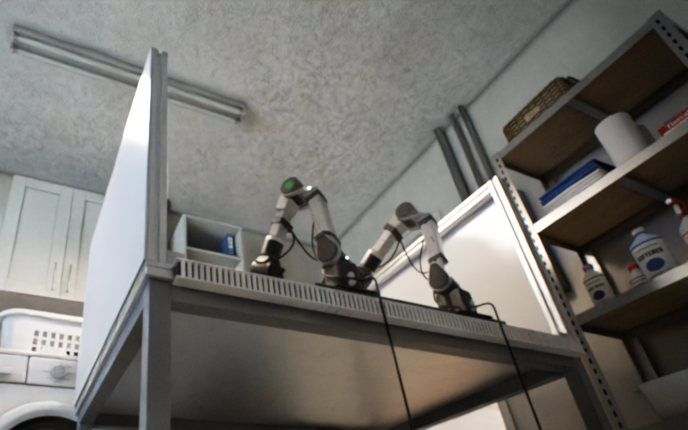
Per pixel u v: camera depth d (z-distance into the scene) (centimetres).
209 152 303.4
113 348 114.6
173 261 92.8
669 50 175.7
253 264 137.3
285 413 171.2
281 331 113.1
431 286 136.4
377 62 256.3
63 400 176.1
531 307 155.9
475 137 270.4
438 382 151.9
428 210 302.4
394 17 235.8
